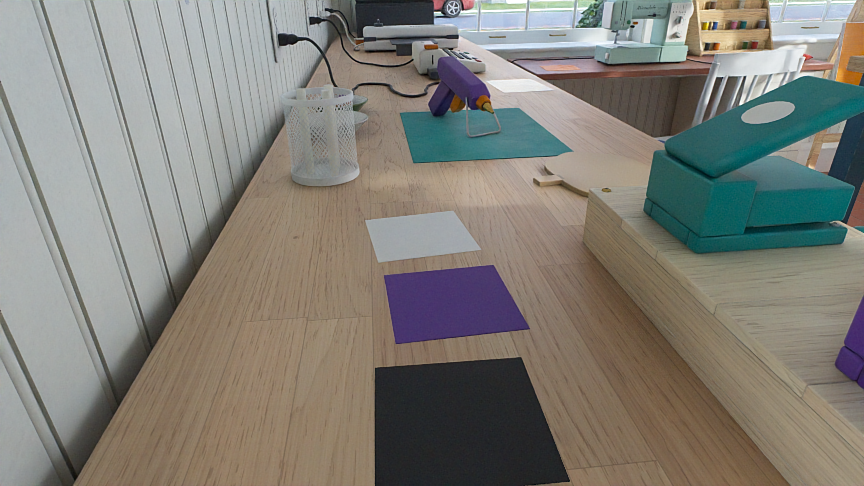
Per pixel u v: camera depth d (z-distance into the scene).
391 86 1.158
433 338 0.338
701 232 0.323
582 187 0.566
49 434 0.262
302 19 1.392
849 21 2.612
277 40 0.950
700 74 2.394
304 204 0.553
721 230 0.323
